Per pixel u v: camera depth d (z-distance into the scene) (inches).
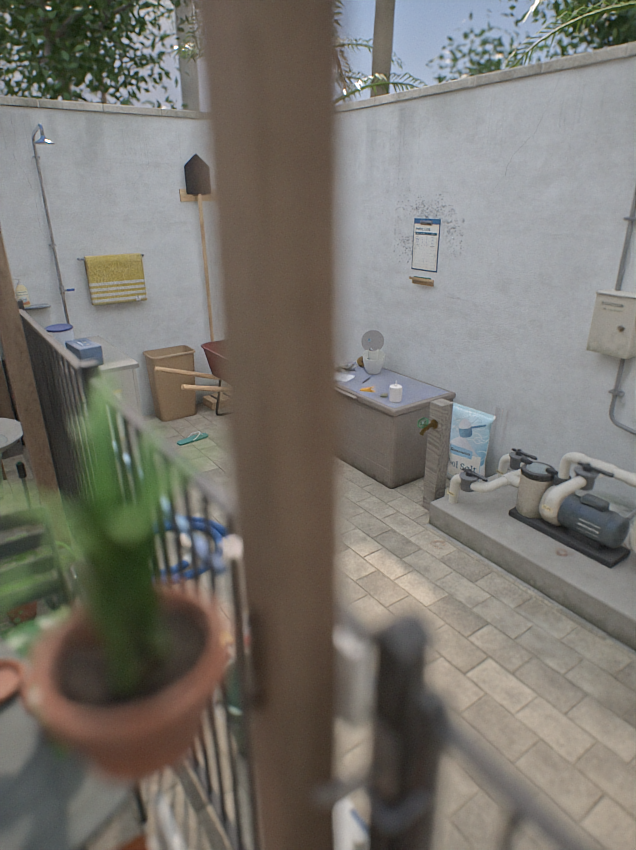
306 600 22.86
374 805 24.46
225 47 15.28
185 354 172.89
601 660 86.10
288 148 16.07
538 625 93.14
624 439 108.52
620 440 109.23
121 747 17.85
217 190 17.61
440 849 61.52
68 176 148.66
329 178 17.17
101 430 19.47
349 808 64.48
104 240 158.93
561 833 19.12
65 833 36.89
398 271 148.93
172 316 177.87
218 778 58.78
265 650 23.81
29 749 42.50
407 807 24.38
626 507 111.48
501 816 64.72
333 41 15.83
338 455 21.25
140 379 178.38
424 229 137.71
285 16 14.82
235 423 20.76
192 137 163.92
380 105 140.29
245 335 18.38
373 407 133.18
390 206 145.71
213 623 22.06
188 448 159.19
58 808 38.40
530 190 112.44
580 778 68.83
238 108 15.46
